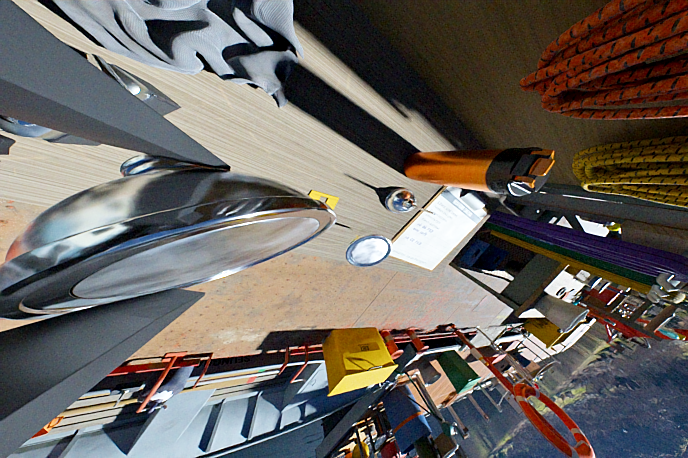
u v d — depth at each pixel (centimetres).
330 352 154.1
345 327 174.0
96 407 132.7
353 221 39.3
